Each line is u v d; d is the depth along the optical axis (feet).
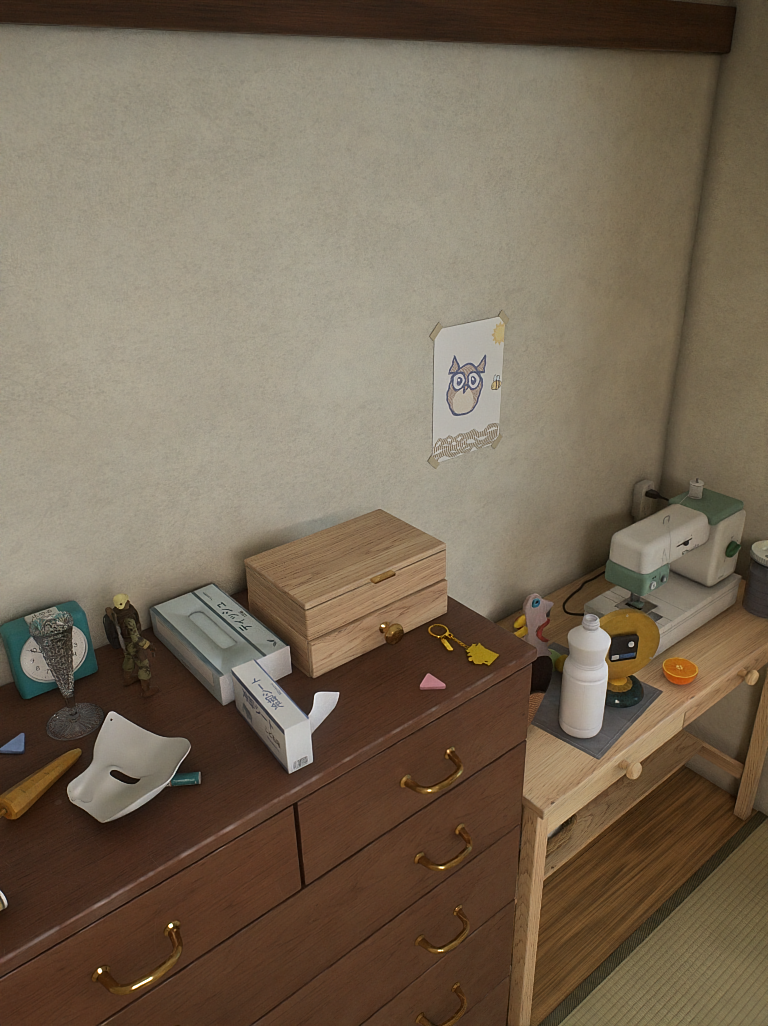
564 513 6.417
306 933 3.600
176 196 3.608
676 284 6.338
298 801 3.270
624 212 5.635
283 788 3.213
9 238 3.239
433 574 4.151
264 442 4.357
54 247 3.357
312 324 4.298
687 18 5.266
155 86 3.397
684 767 7.961
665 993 5.920
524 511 6.068
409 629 4.151
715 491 6.809
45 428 3.585
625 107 5.281
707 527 5.913
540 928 6.430
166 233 3.636
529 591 6.473
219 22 3.405
